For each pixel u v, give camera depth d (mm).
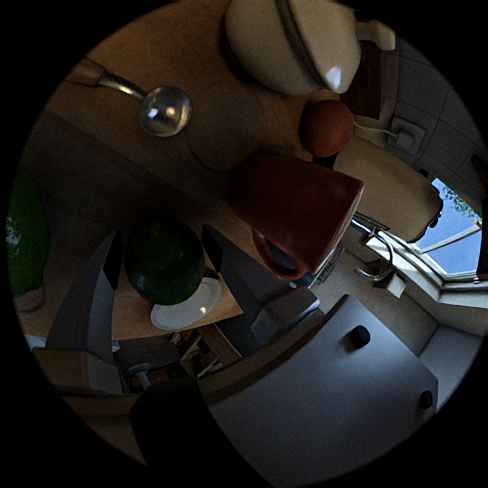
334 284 1219
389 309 869
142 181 65
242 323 1545
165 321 132
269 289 53
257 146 111
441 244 324
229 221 141
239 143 98
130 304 95
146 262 52
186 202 97
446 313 327
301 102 107
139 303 104
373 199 157
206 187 102
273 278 59
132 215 70
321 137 111
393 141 184
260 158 102
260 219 101
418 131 108
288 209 81
